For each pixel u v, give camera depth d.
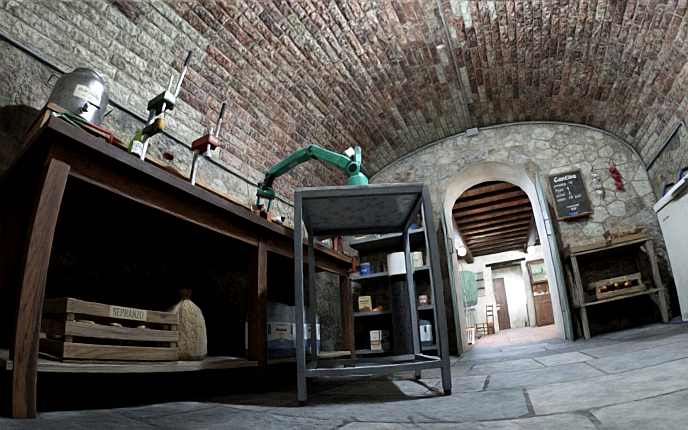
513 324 12.065
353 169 1.735
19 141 1.131
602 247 2.527
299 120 2.936
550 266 3.149
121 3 1.491
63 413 0.720
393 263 2.955
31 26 1.165
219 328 2.099
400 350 2.700
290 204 3.194
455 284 3.393
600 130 3.061
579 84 2.670
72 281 1.289
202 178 2.233
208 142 1.720
